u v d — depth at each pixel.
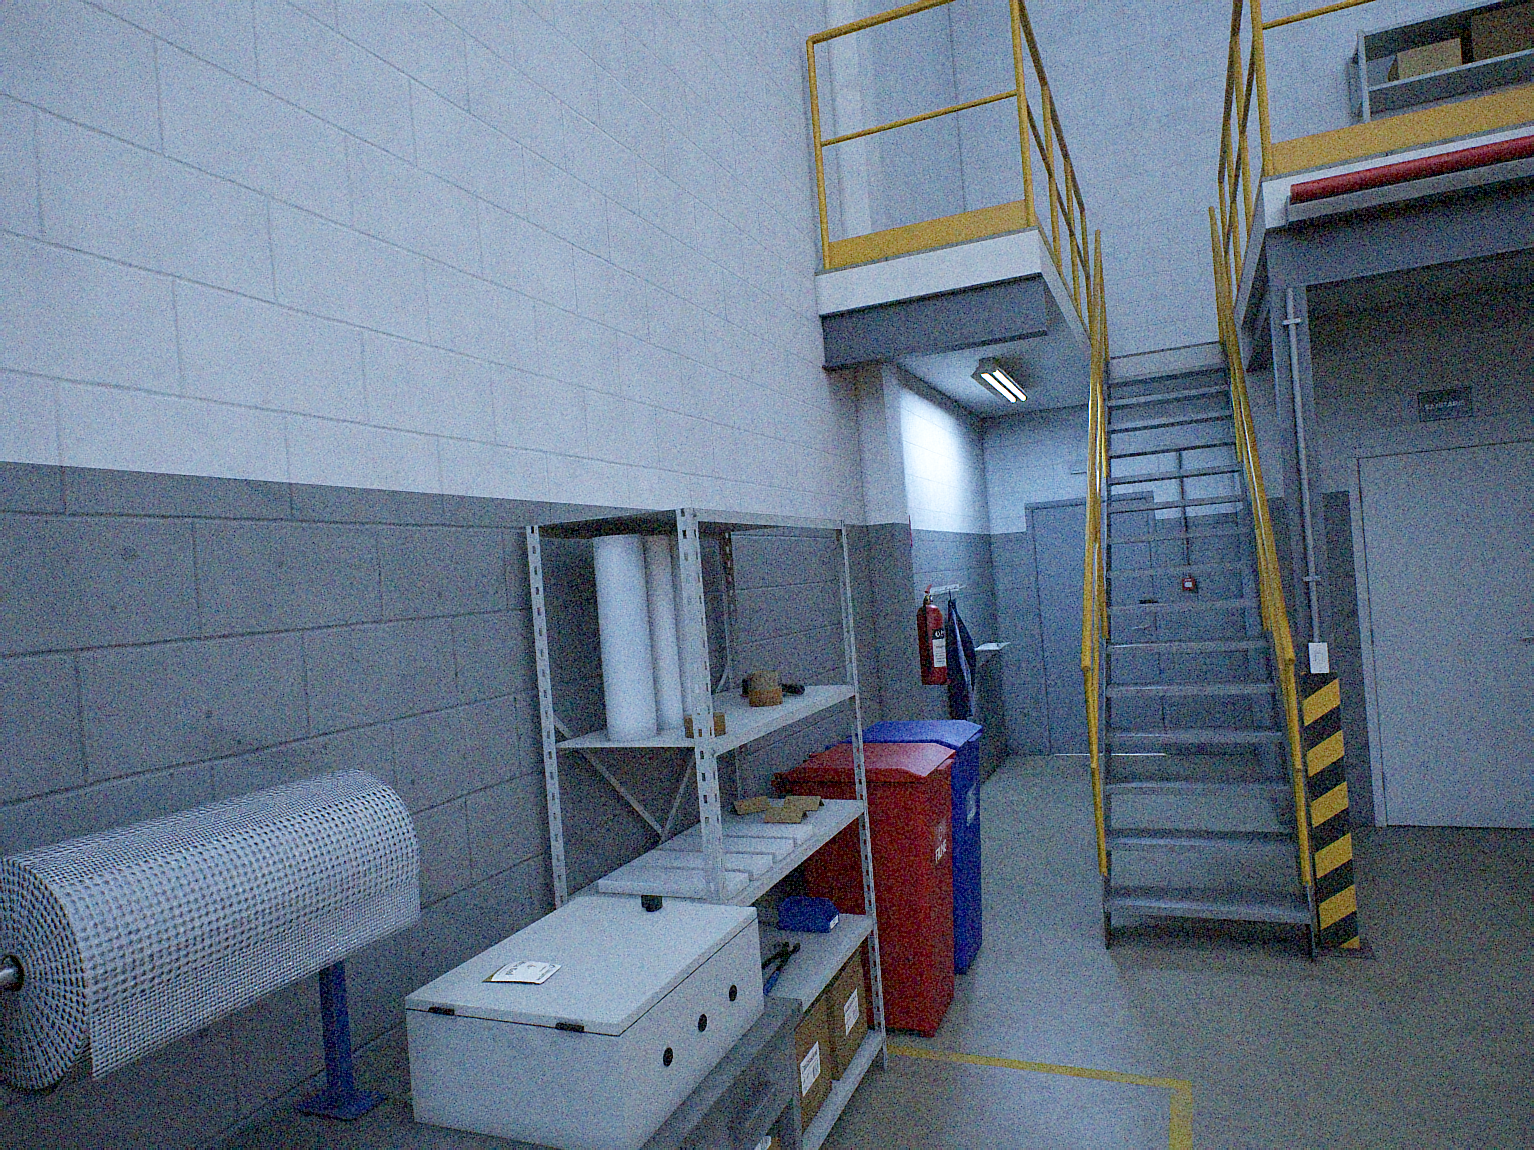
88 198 1.505
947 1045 3.335
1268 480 5.597
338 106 1.981
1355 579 5.442
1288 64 7.303
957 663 6.457
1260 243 4.118
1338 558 5.472
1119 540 5.665
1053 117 5.593
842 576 3.226
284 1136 1.560
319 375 1.887
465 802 2.173
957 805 3.849
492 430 2.353
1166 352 6.984
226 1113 1.603
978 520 7.857
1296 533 3.849
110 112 1.547
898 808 3.357
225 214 1.723
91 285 1.499
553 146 2.681
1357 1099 2.826
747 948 1.826
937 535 6.514
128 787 1.495
